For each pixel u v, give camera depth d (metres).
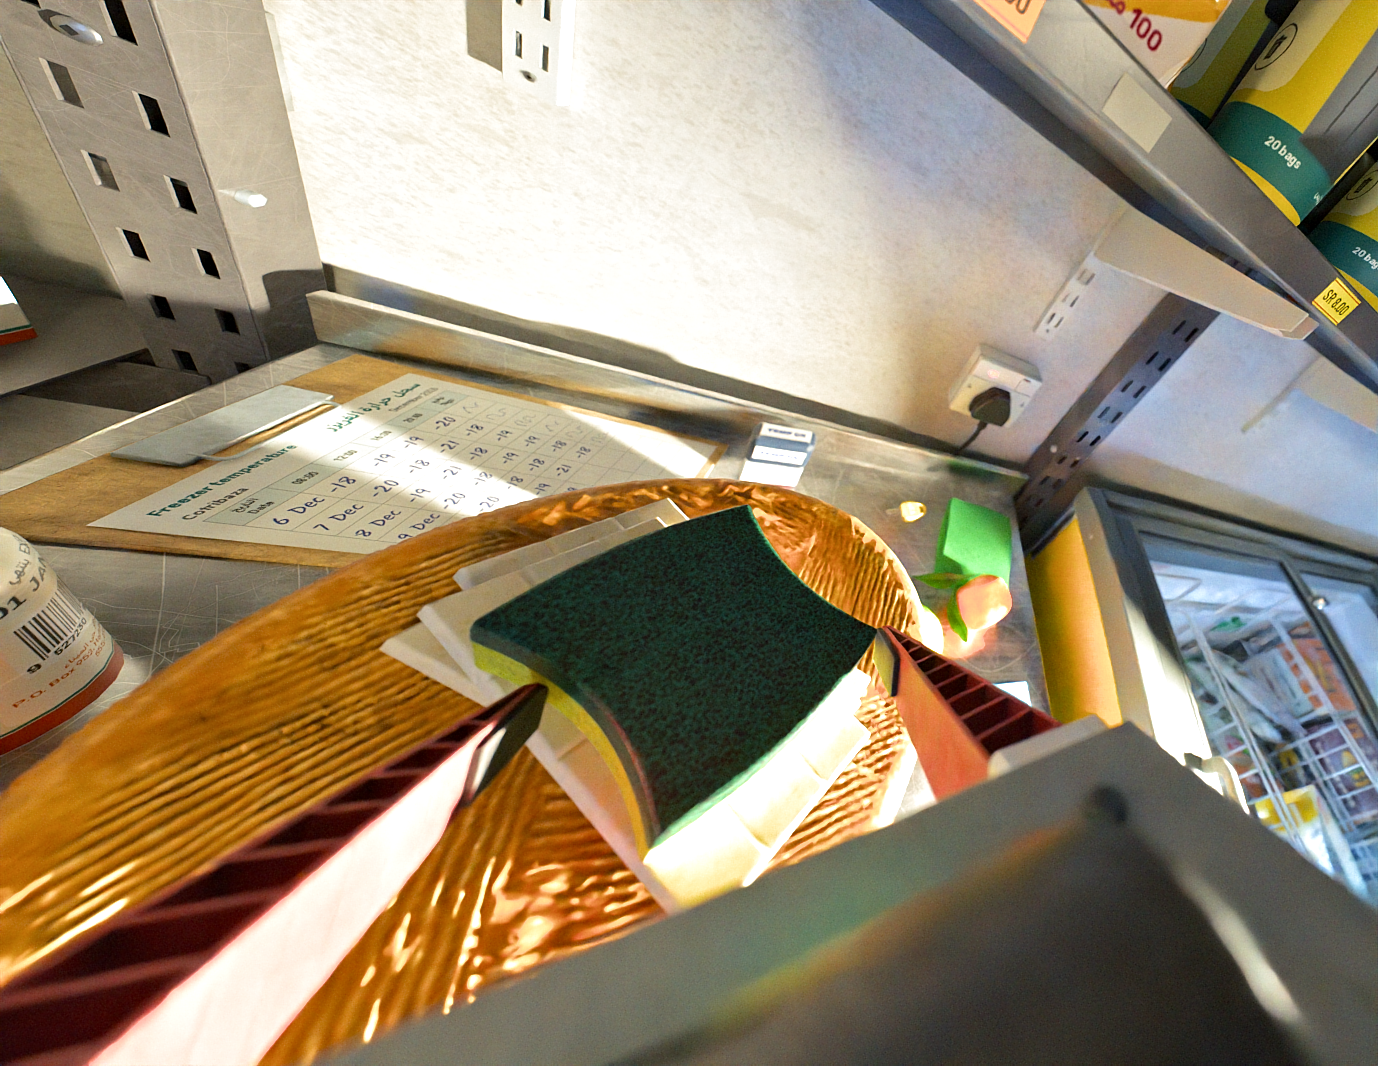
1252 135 0.169
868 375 0.492
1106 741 0.076
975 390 0.495
